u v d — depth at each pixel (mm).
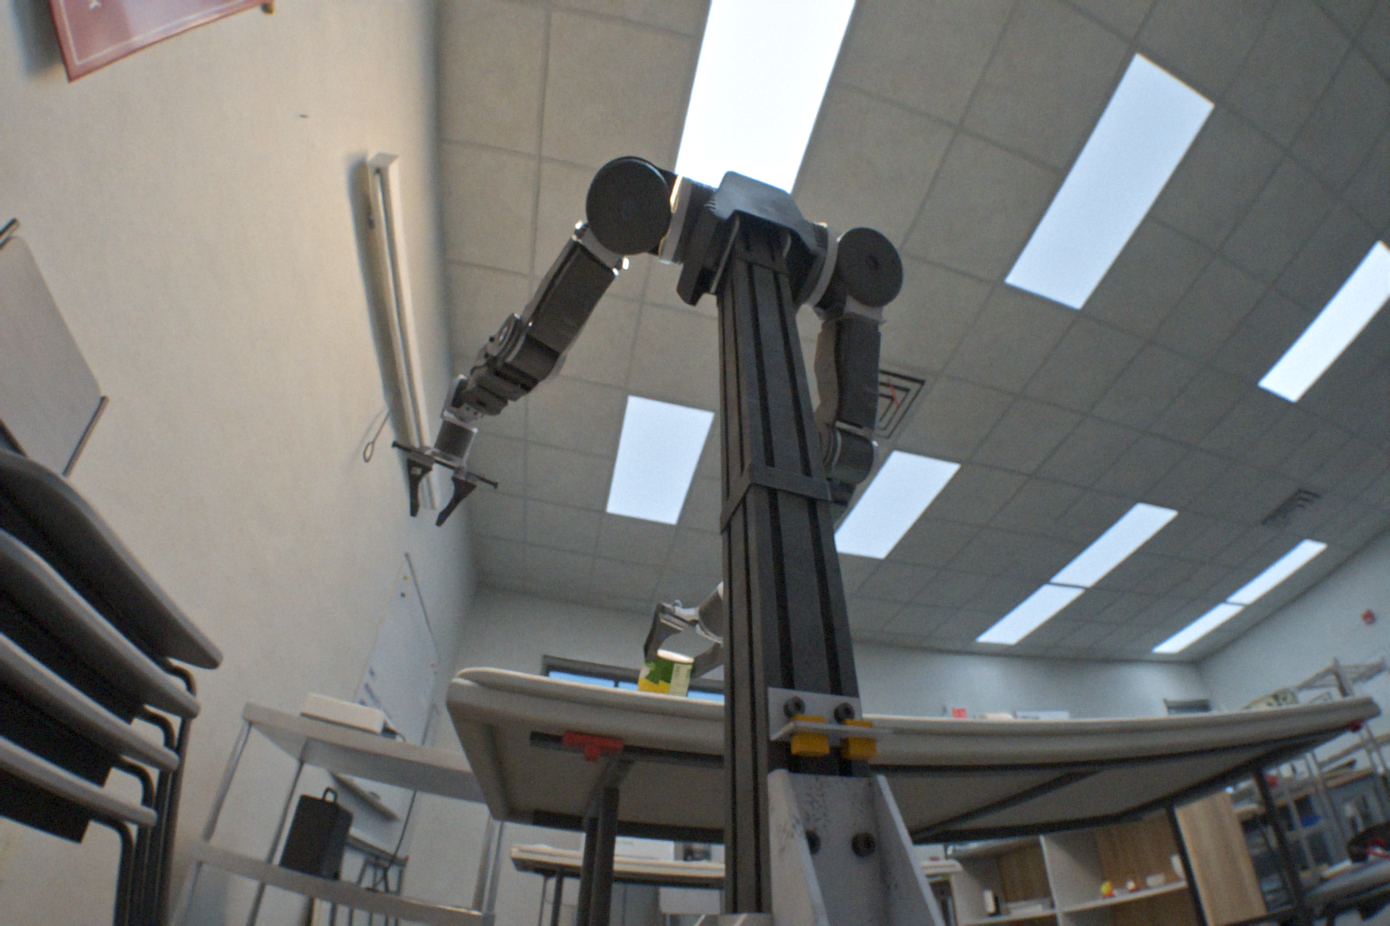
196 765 1183
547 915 3458
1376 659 3967
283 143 1246
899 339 2959
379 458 2314
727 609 357
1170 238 2398
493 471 3880
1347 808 3632
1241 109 1909
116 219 786
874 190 2400
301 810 1211
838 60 2027
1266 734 642
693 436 3536
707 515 4123
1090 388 3116
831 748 262
